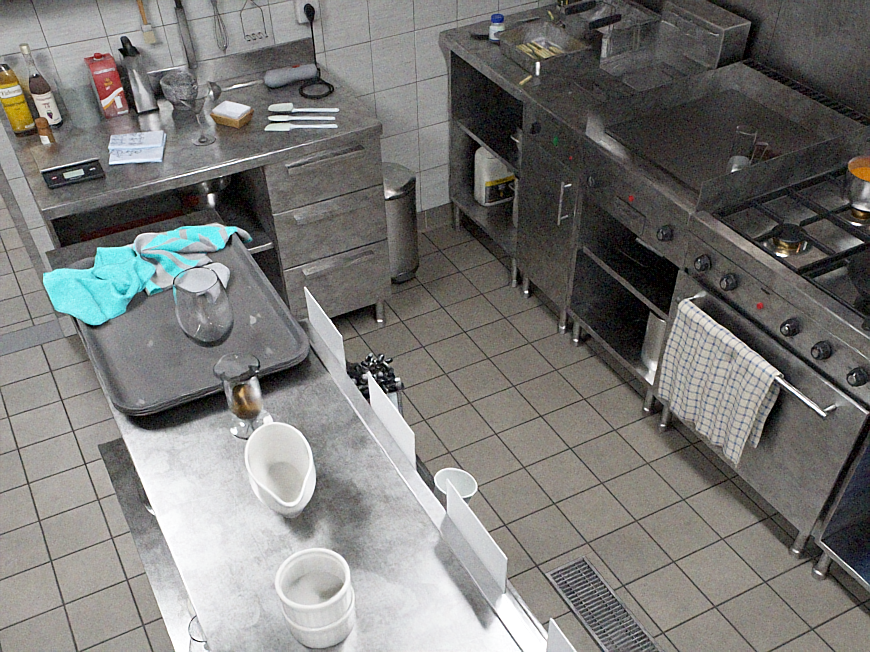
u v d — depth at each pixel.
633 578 2.846
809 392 2.488
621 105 3.015
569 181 3.211
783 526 2.980
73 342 3.755
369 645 1.070
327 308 3.558
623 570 2.869
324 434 1.325
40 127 2.931
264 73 3.403
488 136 3.825
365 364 1.749
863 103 2.852
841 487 2.560
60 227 3.393
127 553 2.968
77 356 3.691
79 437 3.358
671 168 2.838
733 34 3.092
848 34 2.816
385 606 1.109
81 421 3.418
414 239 3.935
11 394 3.535
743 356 2.576
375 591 1.125
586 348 3.650
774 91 3.049
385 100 3.758
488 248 4.176
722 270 2.654
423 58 3.716
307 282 3.427
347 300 3.579
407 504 1.225
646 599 2.790
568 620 2.742
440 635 1.078
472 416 3.387
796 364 2.493
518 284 3.957
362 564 1.155
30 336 3.789
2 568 2.938
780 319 2.514
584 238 3.330
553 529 2.994
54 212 2.775
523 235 3.659
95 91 3.115
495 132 3.848
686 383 2.852
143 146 2.992
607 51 3.187
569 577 2.855
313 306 1.449
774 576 2.842
